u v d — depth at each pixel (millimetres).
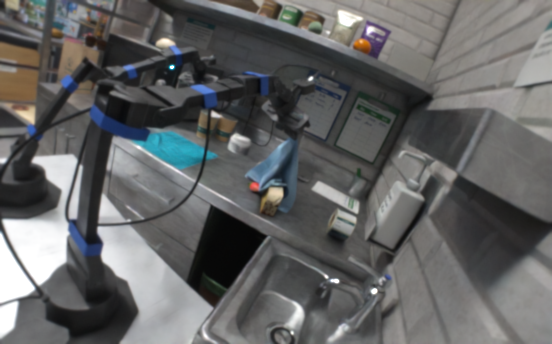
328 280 455
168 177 742
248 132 1369
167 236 799
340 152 1281
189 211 751
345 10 1129
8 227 469
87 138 310
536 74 309
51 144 906
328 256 655
